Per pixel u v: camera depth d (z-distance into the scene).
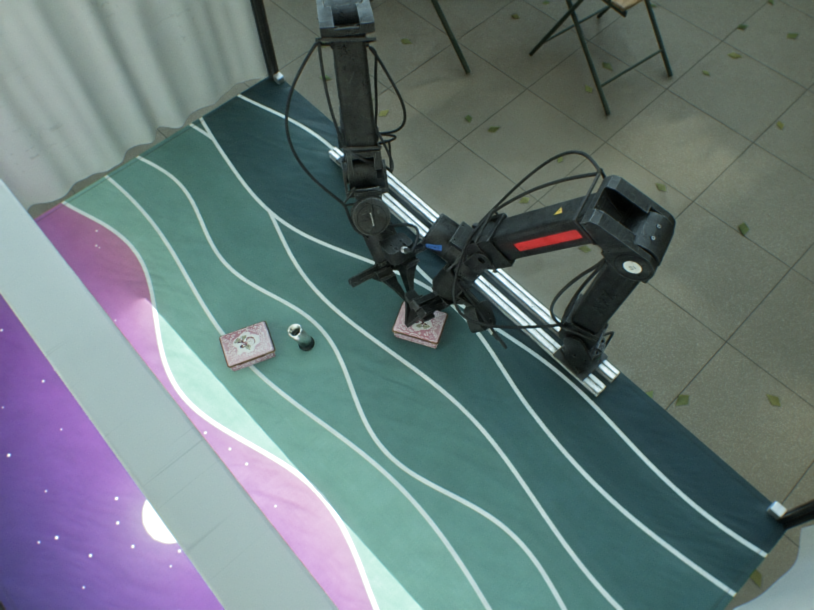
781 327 2.228
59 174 1.399
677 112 2.691
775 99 2.718
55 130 1.331
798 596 0.838
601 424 1.178
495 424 1.181
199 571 0.297
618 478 1.133
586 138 2.631
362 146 1.127
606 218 0.849
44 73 1.229
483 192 2.511
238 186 1.441
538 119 2.682
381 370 1.232
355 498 1.122
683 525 1.095
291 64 2.848
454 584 1.057
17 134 1.270
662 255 0.867
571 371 1.201
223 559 0.299
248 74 1.581
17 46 1.172
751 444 2.040
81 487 1.137
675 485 1.126
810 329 2.223
